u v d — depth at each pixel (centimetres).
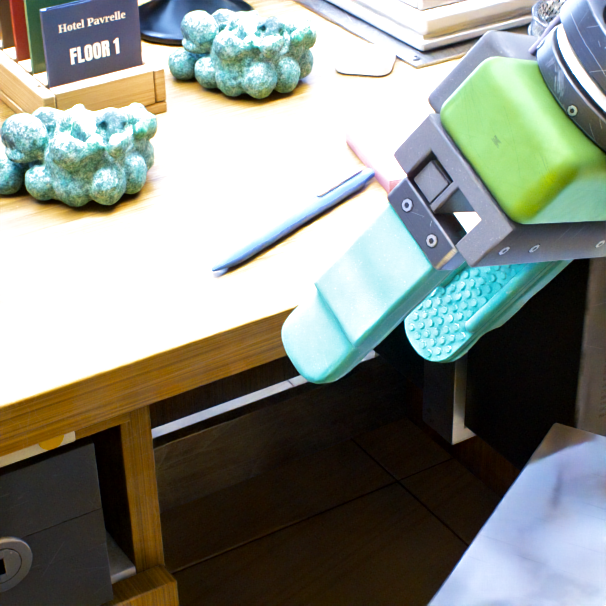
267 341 74.4
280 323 74.4
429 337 56.8
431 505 177.8
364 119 93.3
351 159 88.4
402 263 48.0
